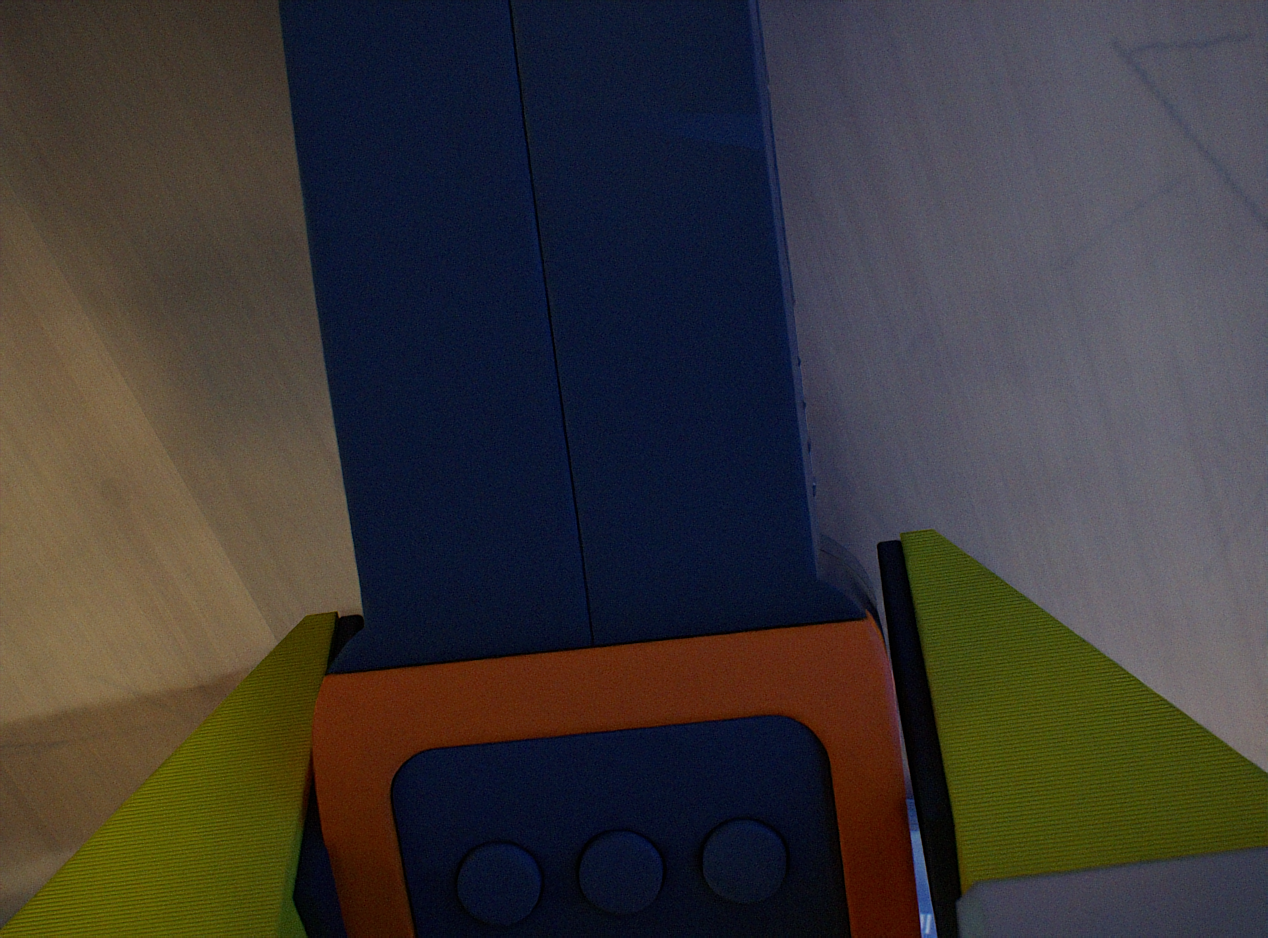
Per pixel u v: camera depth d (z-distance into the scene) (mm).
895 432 212
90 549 224
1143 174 195
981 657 141
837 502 217
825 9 187
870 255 200
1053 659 140
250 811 141
